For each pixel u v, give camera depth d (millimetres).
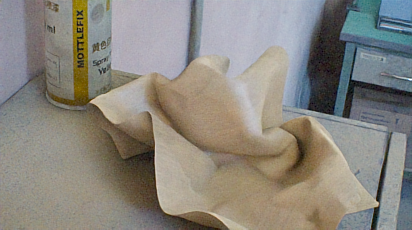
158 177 512
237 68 1746
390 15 3057
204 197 559
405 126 3330
